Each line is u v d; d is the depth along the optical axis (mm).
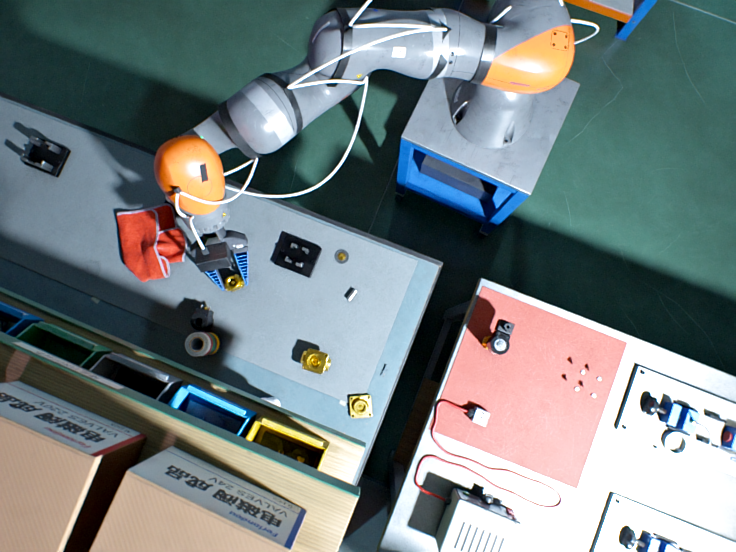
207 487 530
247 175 2055
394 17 925
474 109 1283
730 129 2023
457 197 1794
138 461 598
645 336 1929
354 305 1173
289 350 1164
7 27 2172
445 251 1992
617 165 2017
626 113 2043
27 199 1228
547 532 1100
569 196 2006
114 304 1189
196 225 989
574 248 1980
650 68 2065
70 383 612
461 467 1118
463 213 1809
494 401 1137
